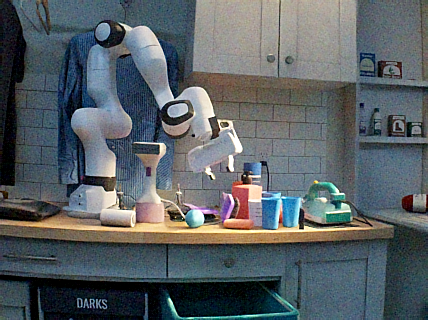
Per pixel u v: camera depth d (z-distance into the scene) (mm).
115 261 1450
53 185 1981
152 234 1450
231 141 1632
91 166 1738
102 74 1792
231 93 2228
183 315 1719
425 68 2465
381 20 2462
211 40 1901
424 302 2376
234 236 1514
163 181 2011
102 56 1808
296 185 2259
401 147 2416
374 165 2367
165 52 2083
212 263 1528
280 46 1970
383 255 1683
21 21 2023
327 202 1714
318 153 2303
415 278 2376
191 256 1514
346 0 2069
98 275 1431
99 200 1719
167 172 2018
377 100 2408
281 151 2258
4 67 1707
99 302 1445
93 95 1795
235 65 1915
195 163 1697
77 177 1942
